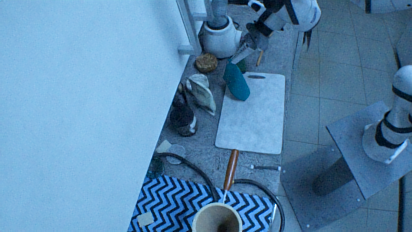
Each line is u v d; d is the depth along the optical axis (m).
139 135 0.270
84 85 0.174
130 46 0.225
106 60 0.195
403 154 0.734
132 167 0.264
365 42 2.036
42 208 0.143
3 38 0.100
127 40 0.218
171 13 0.295
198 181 0.857
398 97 0.547
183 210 0.815
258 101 0.953
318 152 1.639
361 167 0.761
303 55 2.104
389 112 0.676
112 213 0.233
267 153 0.847
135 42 0.232
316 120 1.775
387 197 1.359
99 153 0.204
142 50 0.247
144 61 0.255
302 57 2.095
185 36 0.353
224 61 1.105
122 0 0.197
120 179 0.243
